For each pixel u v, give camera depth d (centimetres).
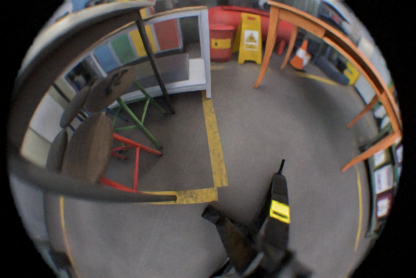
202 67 87.6
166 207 58.6
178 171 67.4
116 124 86.9
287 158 66.0
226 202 58.5
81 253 32.8
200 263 43.2
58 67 5.3
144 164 70.2
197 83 77.7
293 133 73.4
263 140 72.6
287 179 60.4
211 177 65.0
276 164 65.1
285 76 105.0
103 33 12.3
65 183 7.9
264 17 83.1
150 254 45.2
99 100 35.8
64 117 37.2
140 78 71.8
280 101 87.2
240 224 43.4
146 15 71.8
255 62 117.0
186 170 67.5
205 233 51.7
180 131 78.9
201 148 72.8
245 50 101.9
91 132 28.6
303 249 37.3
